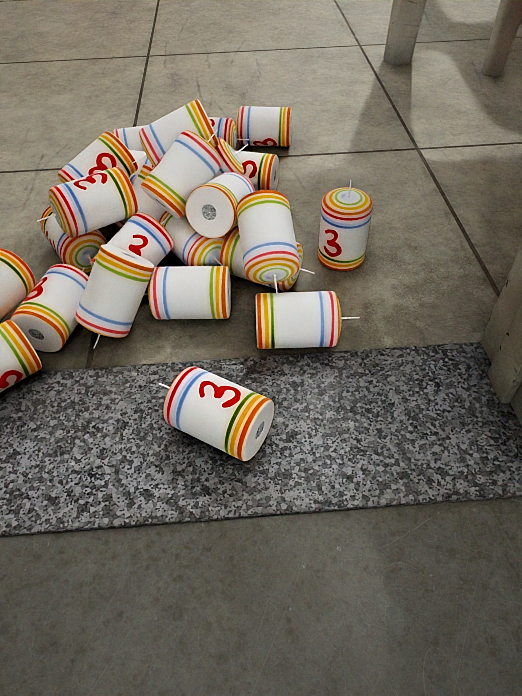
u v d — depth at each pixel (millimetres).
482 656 314
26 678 312
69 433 423
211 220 497
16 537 369
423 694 302
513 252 569
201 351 483
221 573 350
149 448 412
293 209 633
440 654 315
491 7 1126
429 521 371
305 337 453
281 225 460
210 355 479
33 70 946
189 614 333
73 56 988
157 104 839
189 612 334
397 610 332
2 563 358
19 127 795
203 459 404
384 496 381
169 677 311
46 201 657
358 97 840
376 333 493
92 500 384
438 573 347
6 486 393
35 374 465
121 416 433
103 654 319
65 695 306
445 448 406
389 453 404
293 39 1023
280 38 1028
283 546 361
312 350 481
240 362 469
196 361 471
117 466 402
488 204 631
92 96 865
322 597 338
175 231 538
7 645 324
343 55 961
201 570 352
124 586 346
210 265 537
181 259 541
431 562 352
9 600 341
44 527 371
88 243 534
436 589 340
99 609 337
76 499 385
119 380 458
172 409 390
